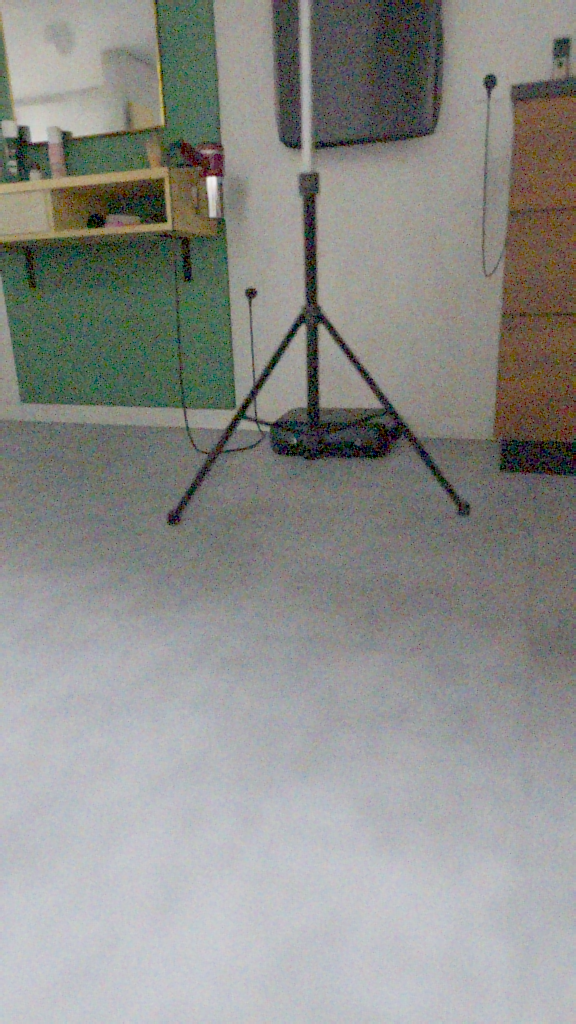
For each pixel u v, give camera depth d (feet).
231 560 4.061
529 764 2.254
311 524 4.641
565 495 5.090
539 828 1.988
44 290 8.223
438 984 1.553
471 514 4.737
